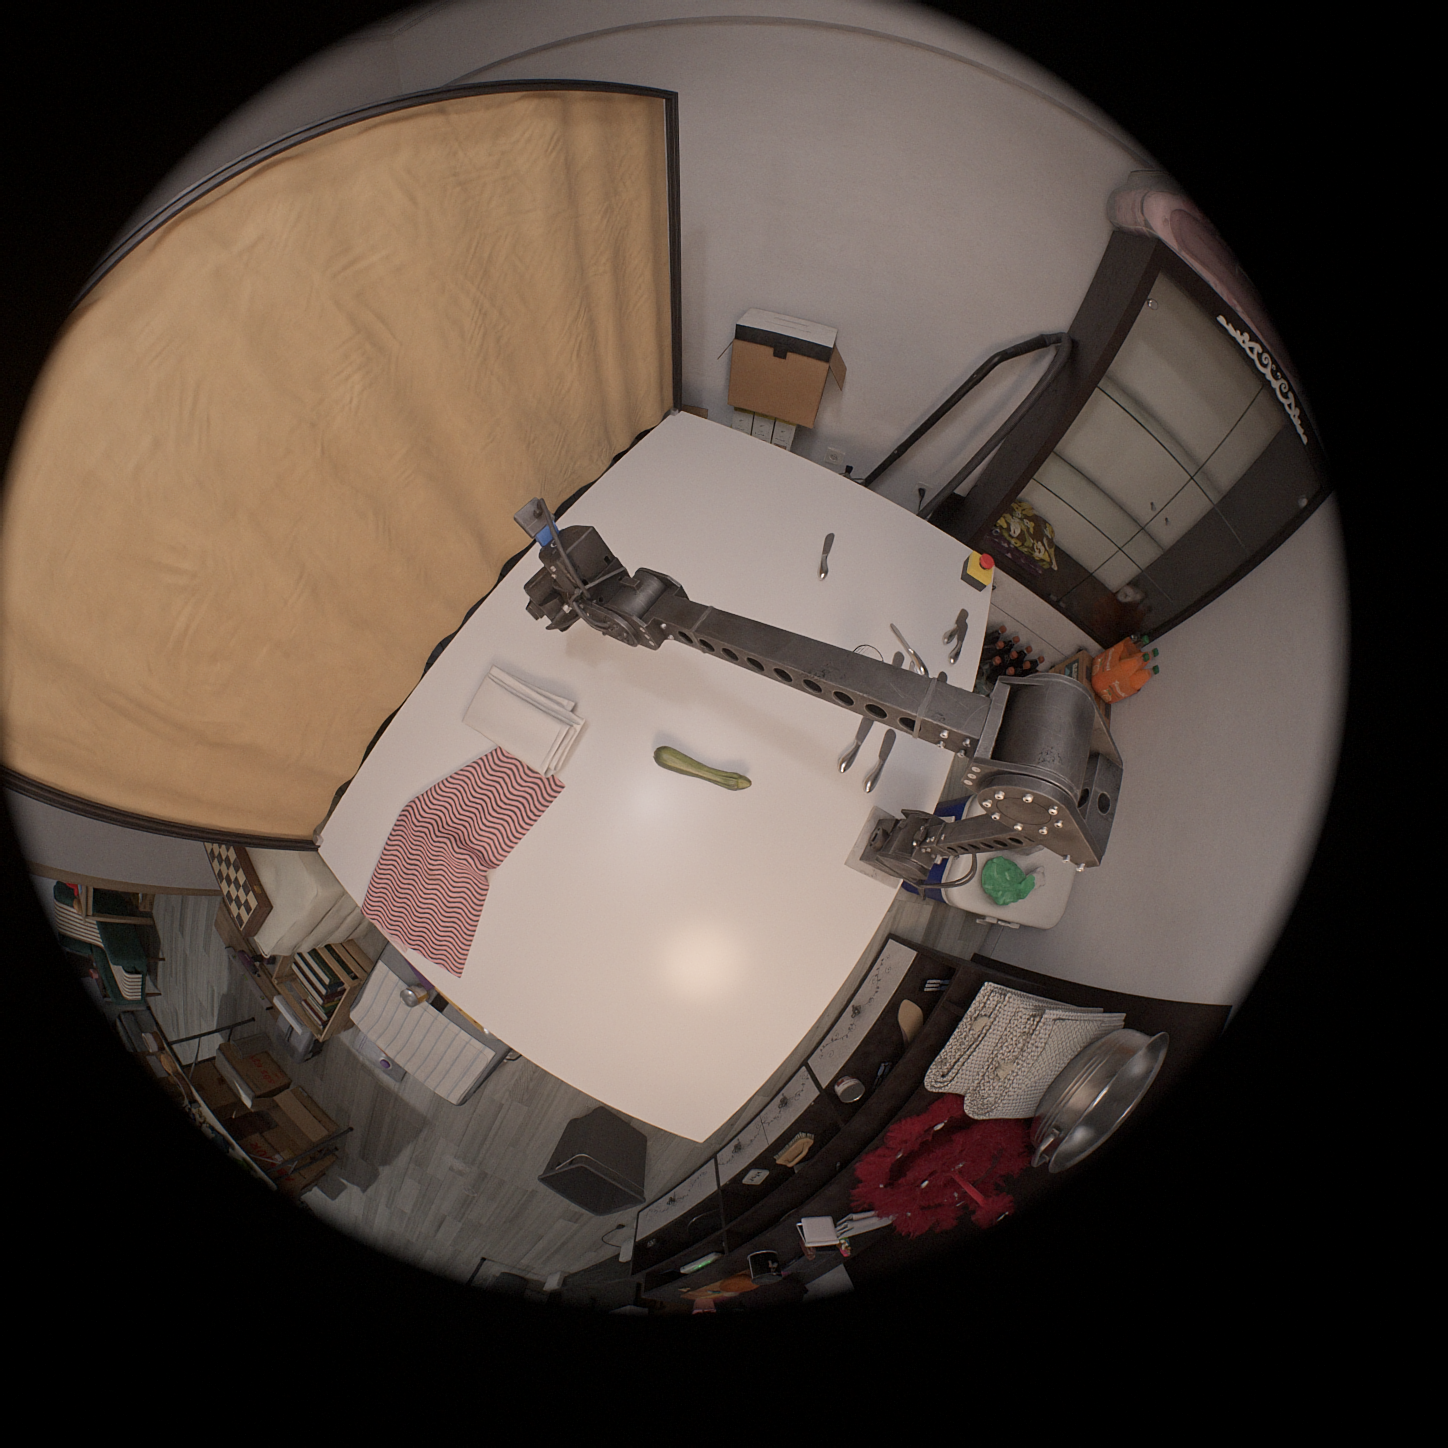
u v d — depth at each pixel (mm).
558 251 477
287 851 746
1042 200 324
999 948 915
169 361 124
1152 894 413
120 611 170
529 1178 549
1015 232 480
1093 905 625
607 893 603
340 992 837
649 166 442
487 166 272
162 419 150
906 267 799
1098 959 464
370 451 450
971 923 1064
